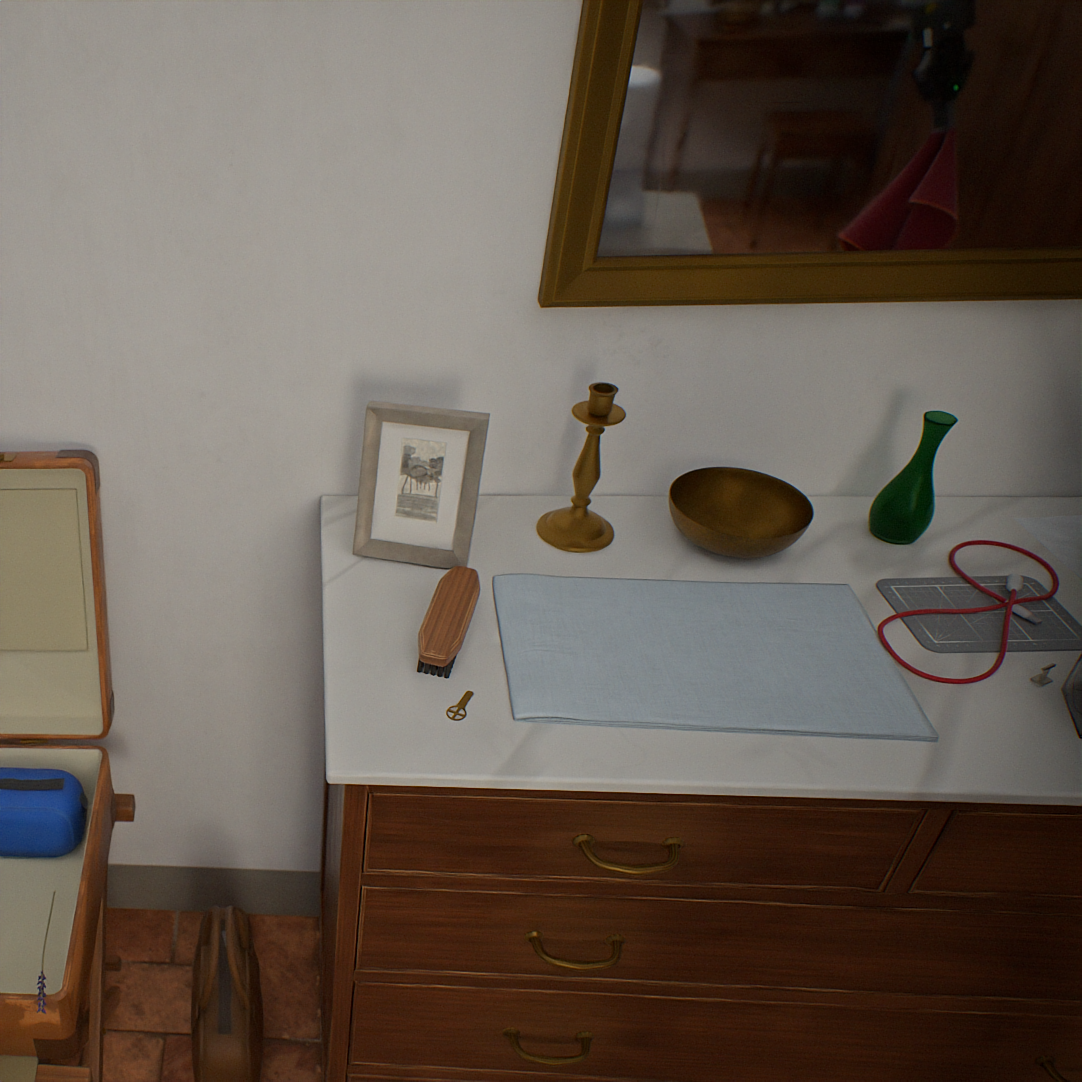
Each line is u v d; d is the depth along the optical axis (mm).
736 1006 1317
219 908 1865
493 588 1324
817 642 1211
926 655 1194
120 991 1984
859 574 1310
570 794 1123
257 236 1309
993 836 1107
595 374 1375
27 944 1465
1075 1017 1268
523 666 1205
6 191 1304
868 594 1280
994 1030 1299
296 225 1297
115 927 2092
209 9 1166
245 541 1578
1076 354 1305
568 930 1259
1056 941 1194
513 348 1364
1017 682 1154
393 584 1345
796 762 1084
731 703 1142
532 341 1357
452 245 1294
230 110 1226
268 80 1203
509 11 1142
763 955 1254
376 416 1310
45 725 1614
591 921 1245
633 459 1442
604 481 1466
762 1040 1354
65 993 1275
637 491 1470
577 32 1148
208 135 1244
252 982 1771
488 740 1131
